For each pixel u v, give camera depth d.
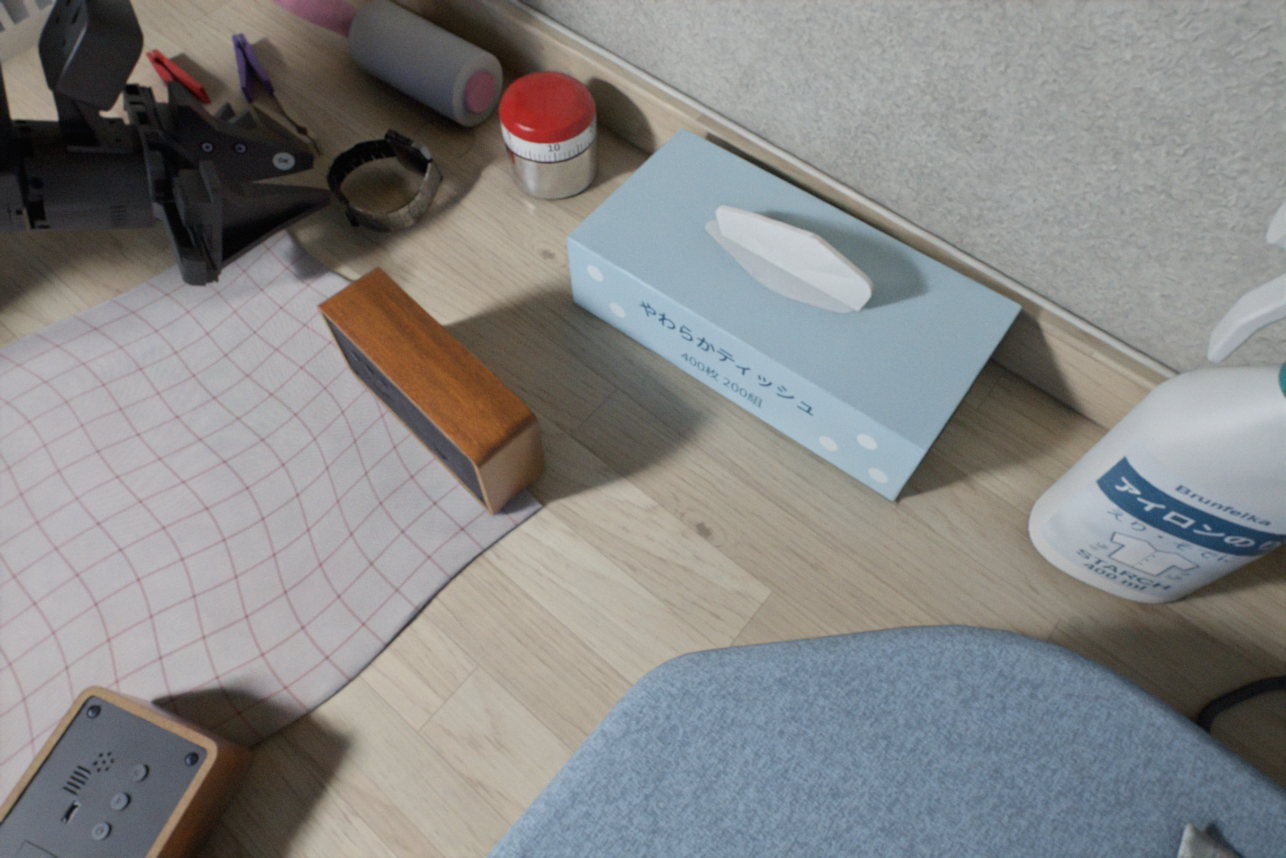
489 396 0.403
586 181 0.560
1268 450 0.310
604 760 0.312
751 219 0.444
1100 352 0.446
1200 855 0.295
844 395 0.420
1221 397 0.320
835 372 0.426
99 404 0.480
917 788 0.308
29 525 0.444
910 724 0.319
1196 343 0.420
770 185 0.489
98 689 0.361
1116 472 0.365
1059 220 0.424
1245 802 0.307
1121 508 0.373
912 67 0.419
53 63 0.396
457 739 0.395
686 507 0.454
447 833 0.375
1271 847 0.300
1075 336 0.451
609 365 0.498
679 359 0.488
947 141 0.435
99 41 0.385
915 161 0.457
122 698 0.360
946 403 0.418
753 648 0.336
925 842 0.300
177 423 0.475
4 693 0.402
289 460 0.464
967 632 0.339
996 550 0.444
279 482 0.458
